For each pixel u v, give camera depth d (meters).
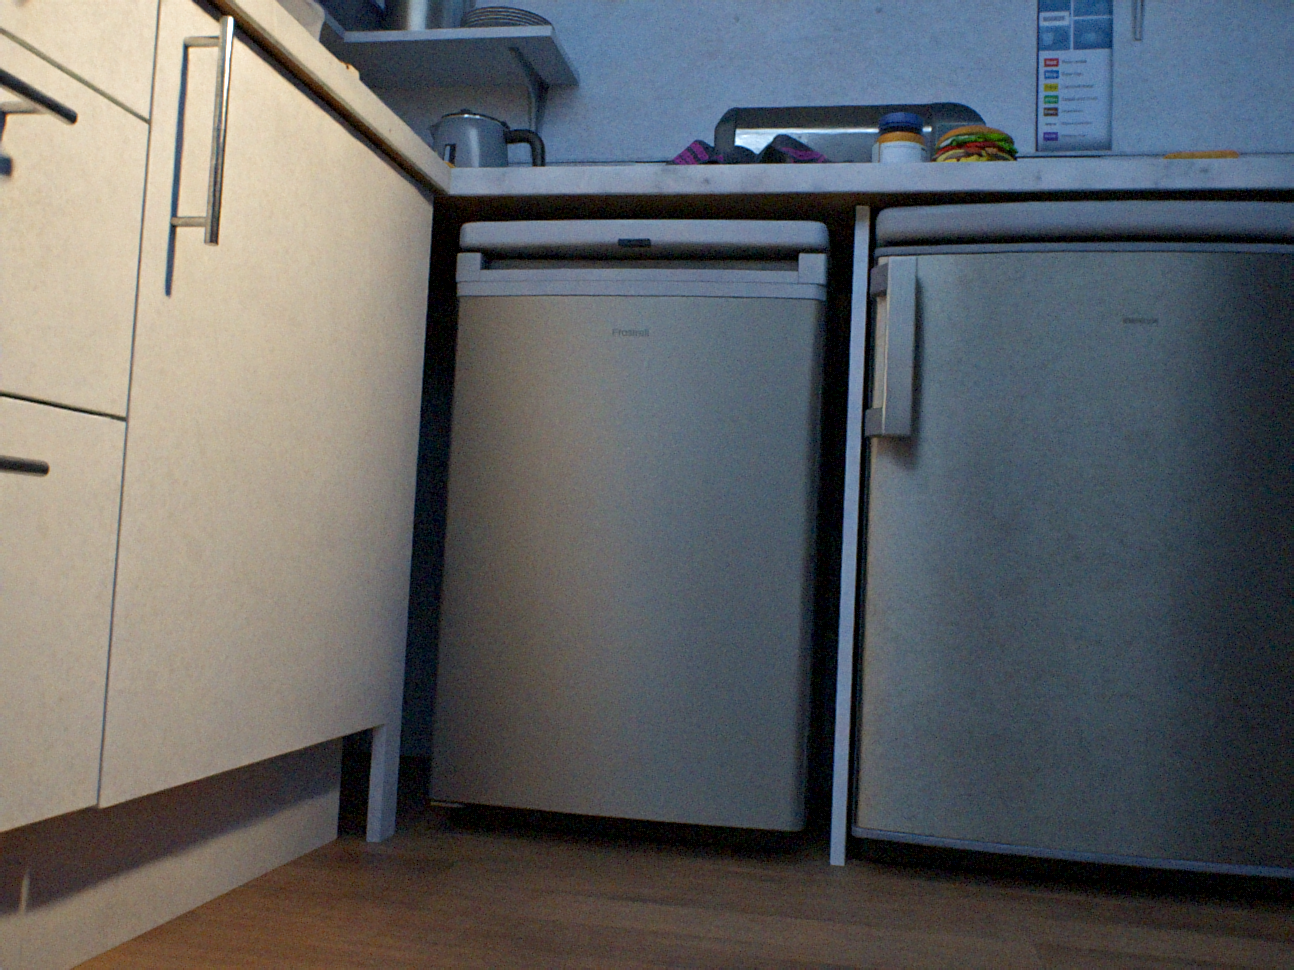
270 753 1.272
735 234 1.587
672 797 1.556
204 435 1.125
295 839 1.466
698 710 1.559
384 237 1.510
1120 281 1.485
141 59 1.010
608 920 1.281
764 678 1.551
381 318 1.510
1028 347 1.502
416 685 2.257
